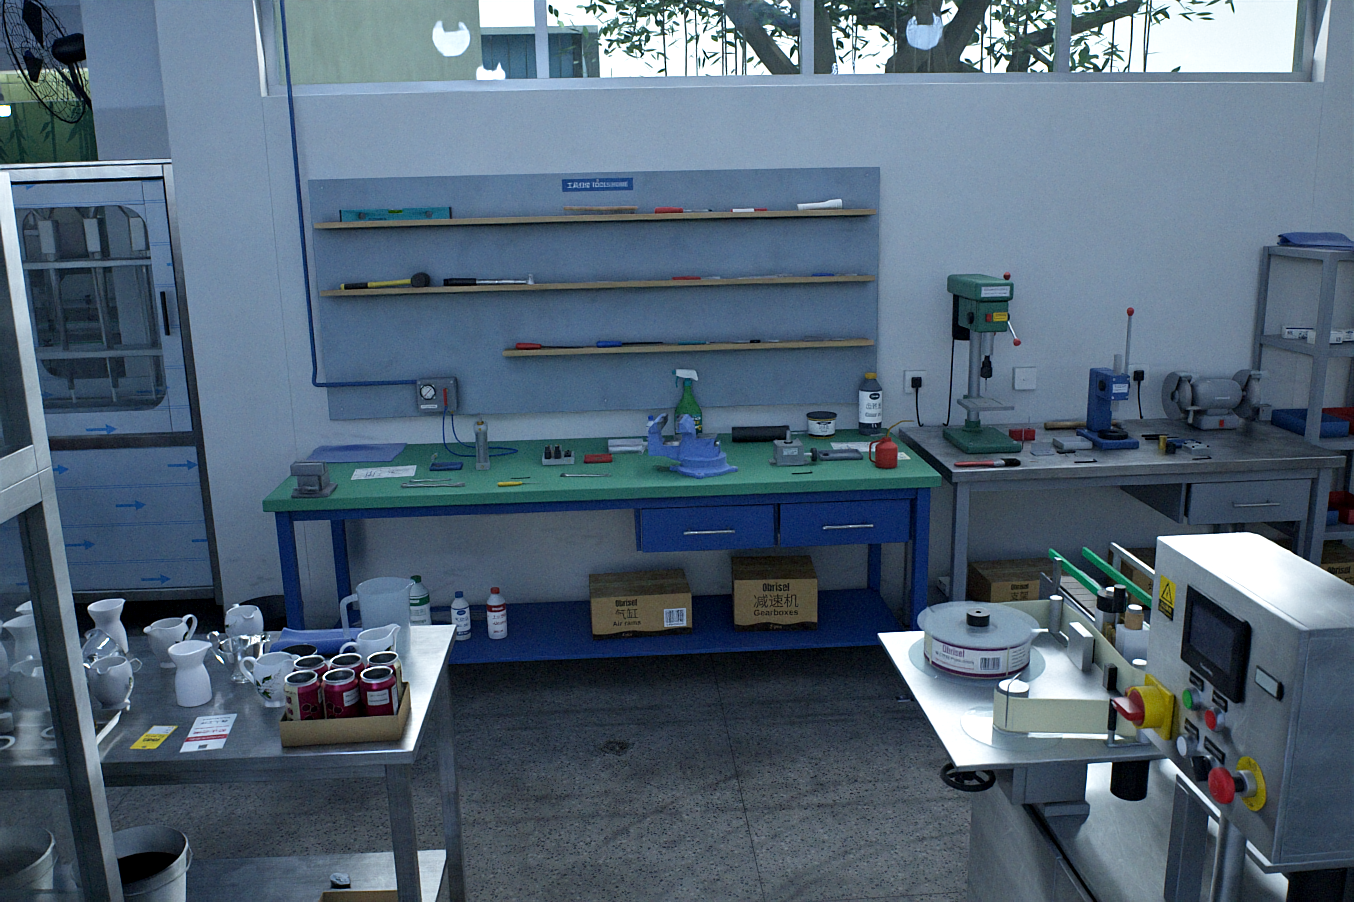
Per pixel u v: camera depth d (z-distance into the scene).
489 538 4.379
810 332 4.224
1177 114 4.164
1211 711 1.301
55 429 4.340
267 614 4.200
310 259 4.089
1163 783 2.089
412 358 4.152
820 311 4.208
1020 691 1.827
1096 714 1.816
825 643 3.902
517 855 2.994
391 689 2.026
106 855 1.836
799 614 4.002
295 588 3.606
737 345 4.099
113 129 5.694
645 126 4.055
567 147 4.055
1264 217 4.276
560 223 4.073
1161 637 1.442
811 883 2.845
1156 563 1.450
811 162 4.122
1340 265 4.340
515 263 4.096
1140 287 4.310
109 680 2.129
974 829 2.352
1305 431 4.048
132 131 5.702
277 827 3.143
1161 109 4.156
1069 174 4.191
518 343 4.102
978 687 2.018
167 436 4.375
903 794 3.254
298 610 3.624
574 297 4.138
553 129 4.037
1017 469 3.691
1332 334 4.046
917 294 4.261
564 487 3.581
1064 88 4.116
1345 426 4.104
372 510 3.573
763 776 3.374
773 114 4.074
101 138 5.700
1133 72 4.196
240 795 3.316
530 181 4.031
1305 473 3.802
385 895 2.447
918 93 4.088
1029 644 2.079
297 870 2.605
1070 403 4.401
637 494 3.577
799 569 4.069
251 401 4.196
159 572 4.511
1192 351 4.383
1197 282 4.319
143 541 4.477
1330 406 4.474
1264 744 1.209
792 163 4.119
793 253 4.151
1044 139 4.155
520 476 3.731
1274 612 1.185
